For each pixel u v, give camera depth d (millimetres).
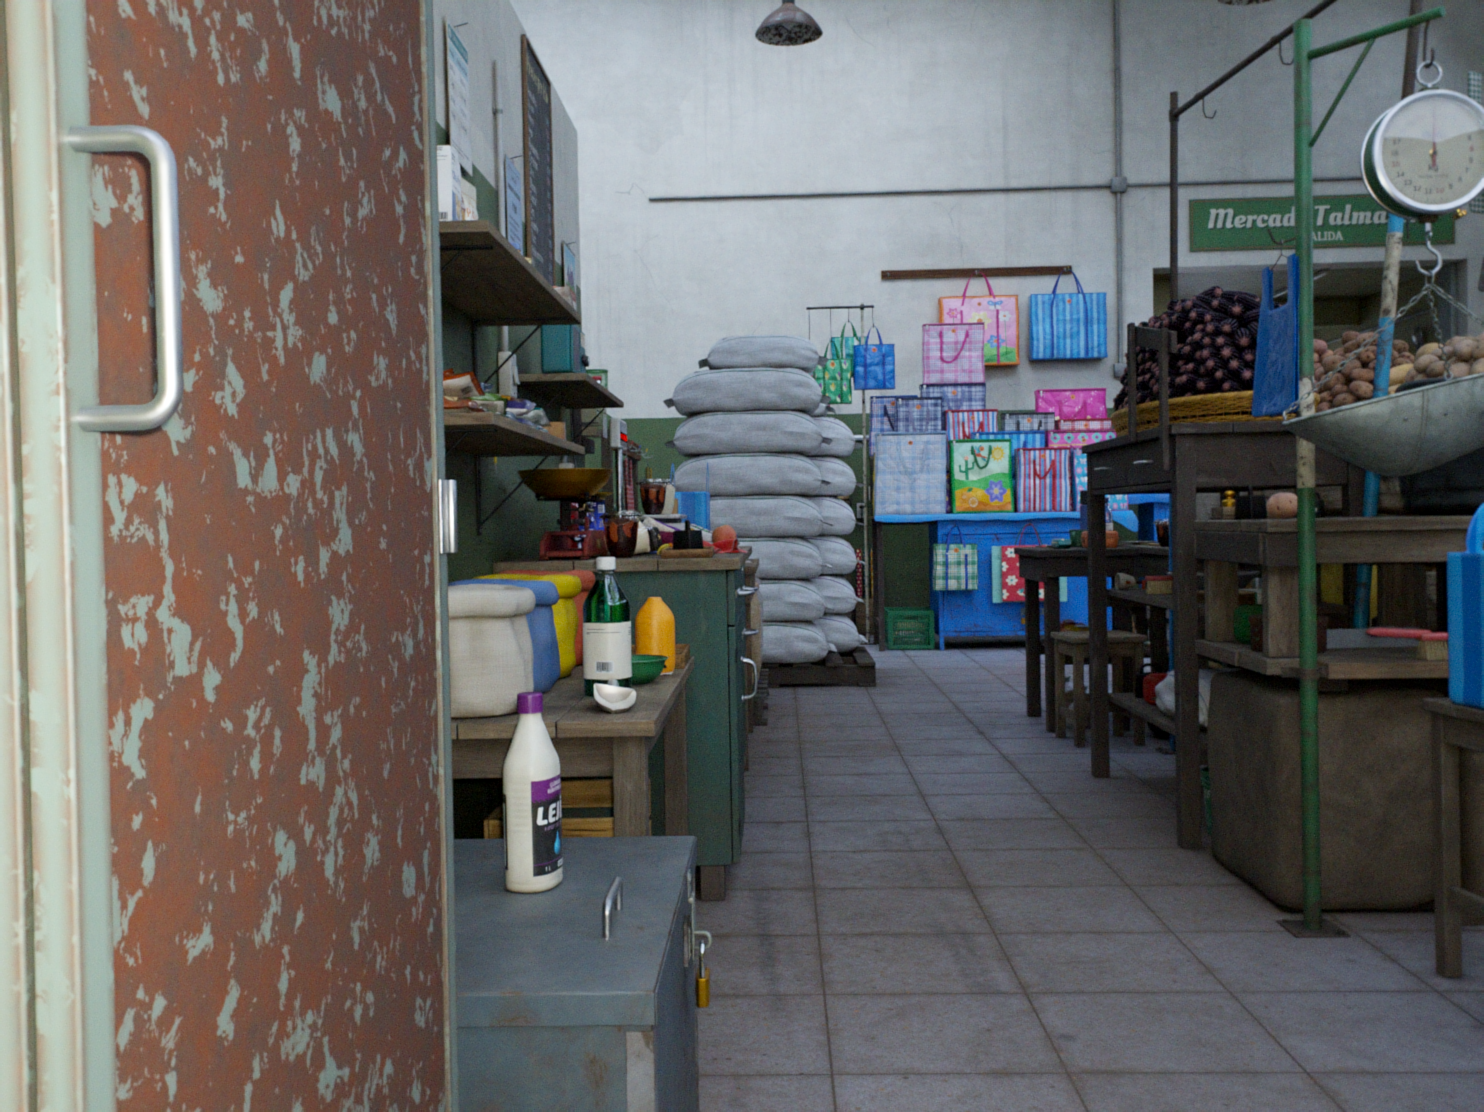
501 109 3605
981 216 11428
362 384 943
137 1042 603
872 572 10569
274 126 788
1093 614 5022
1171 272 5512
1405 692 3288
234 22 733
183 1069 648
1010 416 10249
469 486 3238
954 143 11423
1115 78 11353
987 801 4655
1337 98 3067
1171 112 5496
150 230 629
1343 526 3257
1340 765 3278
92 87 579
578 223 5142
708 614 3481
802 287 11477
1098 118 11389
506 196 3710
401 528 1033
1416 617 3884
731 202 11480
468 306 3113
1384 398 2765
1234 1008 2682
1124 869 3736
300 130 831
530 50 4130
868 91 11434
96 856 561
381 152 1002
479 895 1877
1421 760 3279
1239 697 3543
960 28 11405
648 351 11520
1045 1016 2654
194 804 663
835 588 8431
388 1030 978
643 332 11519
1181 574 3934
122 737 593
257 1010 738
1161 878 3638
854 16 11426
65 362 544
